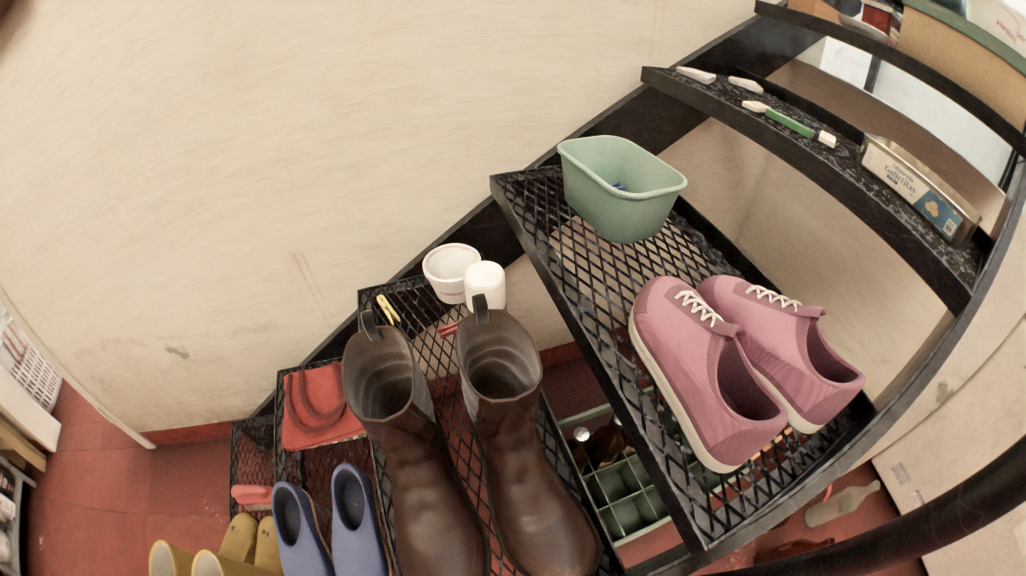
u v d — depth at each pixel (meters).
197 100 0.356
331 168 0.532
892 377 0.566
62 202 0.281
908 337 0.519
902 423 0.523
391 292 0.657
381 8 0.393
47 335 0.368
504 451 0.342
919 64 0.231
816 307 0.252
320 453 0.921
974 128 0.506
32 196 0.218
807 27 0.399
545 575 0.298
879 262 0.587
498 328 0.395
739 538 0.223
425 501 0.324
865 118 0.525
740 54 0.557
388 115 0.511
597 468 0.858
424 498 0.324
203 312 0.593
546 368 1.181
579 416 0.755
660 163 0.463
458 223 0.652
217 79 0.354
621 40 0.537
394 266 0.712
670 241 0.959
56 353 0.408
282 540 0.414
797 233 0.828
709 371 0.248
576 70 0.558
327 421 0.622
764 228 0.945
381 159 0.557
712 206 0.921
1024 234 0.184
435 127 0.553
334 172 0.539
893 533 0.061
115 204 0.364
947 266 0.169
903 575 0.440
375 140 0.531
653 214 0.434
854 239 0.649
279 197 0.525
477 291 0.426
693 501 0.237
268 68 0.383
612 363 0.339
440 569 0.291
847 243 0.673
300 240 0.594
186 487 0.732
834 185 0.284
